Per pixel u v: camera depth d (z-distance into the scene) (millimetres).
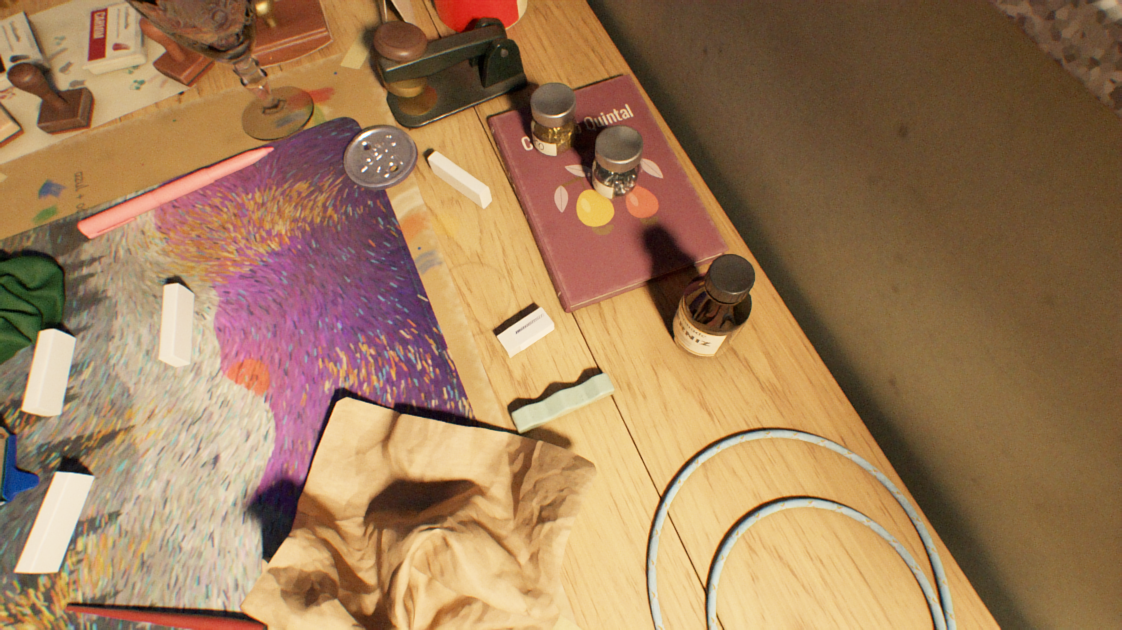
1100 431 271
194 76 595
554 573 357
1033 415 302
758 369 447
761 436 421
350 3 641
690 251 476
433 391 449
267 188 538
